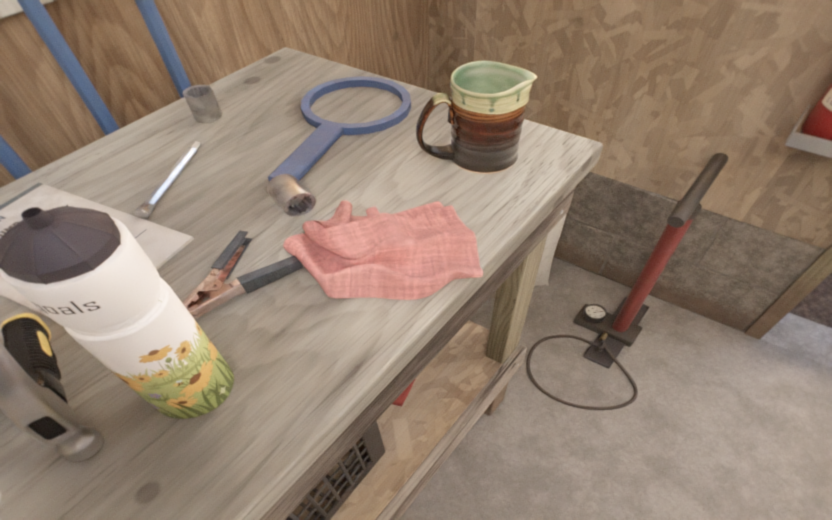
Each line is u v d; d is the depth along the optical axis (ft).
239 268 1.715
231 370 1.447
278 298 1.630
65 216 0.904
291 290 1.650
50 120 2.351
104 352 1.066
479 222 1.840
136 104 2.626
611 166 4.238
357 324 1.560
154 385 1.197
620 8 3.326
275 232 1.823
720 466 3.978
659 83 3.540
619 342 4.690
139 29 2.454
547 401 4.363
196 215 1.888
